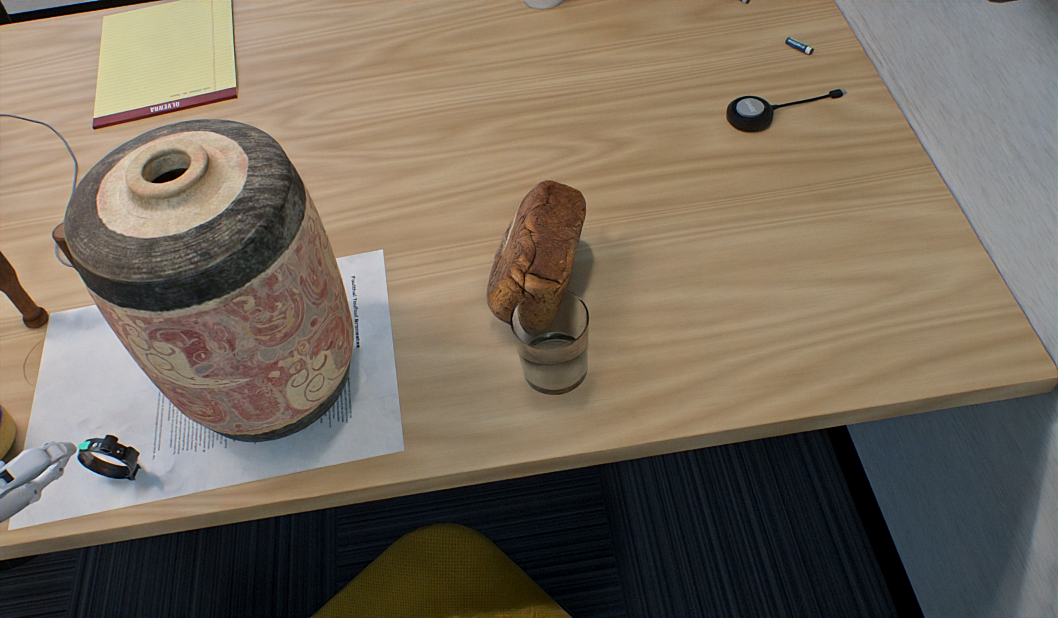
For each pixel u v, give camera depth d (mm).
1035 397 1036
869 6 1305
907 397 975
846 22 1383
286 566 1722
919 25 1168
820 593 1597
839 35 1365
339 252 1185
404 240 1187
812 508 1696
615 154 1250
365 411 1027
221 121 898
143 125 1387
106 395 1075
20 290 1111
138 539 1786
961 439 1233
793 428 986
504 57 1408
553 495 1761
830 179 1184
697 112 1288
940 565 1365
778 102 1285
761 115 1244
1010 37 974
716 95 1307
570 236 1042
